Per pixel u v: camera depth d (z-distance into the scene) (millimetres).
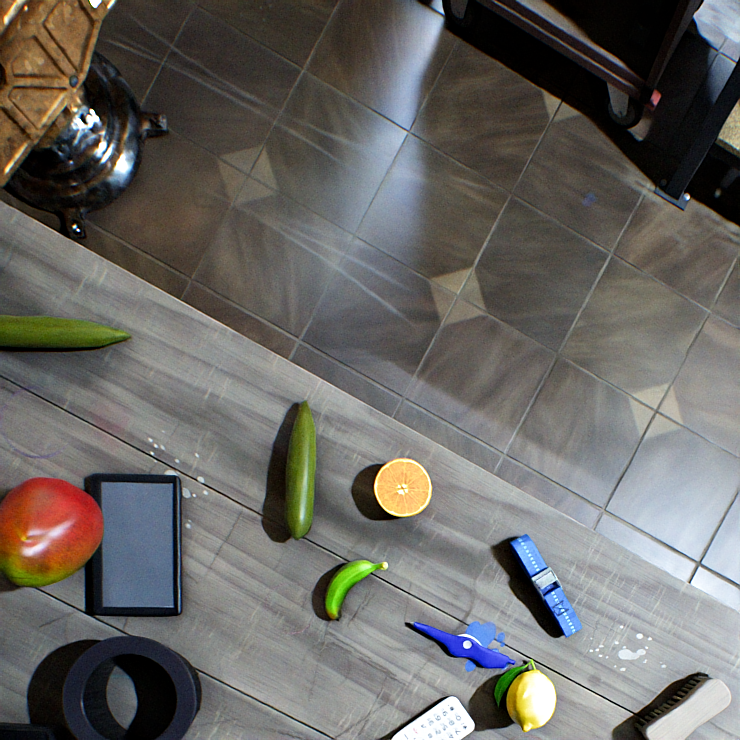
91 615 785
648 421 1587
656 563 1603
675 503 1600
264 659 799
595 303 1566
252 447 788
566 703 828
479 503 810
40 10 1158
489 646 818
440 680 815
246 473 789
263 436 788
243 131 1494
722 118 1309
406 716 814
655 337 1579
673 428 1592
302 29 1494
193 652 793
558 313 1561
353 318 1528
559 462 1576
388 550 804
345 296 1525
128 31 1468
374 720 812
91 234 1480
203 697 796
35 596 778
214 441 785
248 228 1504
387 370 1538
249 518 791
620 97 1461
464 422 1556
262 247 1507
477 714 820
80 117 1355
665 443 1592
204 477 785
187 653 792
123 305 771
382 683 810
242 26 1484
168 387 778
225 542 790
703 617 836
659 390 1585
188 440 782
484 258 1543
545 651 823
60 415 771
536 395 1568
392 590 807
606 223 1560
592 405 1576
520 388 1562
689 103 1562
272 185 1503
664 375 1585
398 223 1526
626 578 827
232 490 788
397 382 1541
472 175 1534
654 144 1560
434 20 1513
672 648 835
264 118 1496
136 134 1425
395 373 1540
